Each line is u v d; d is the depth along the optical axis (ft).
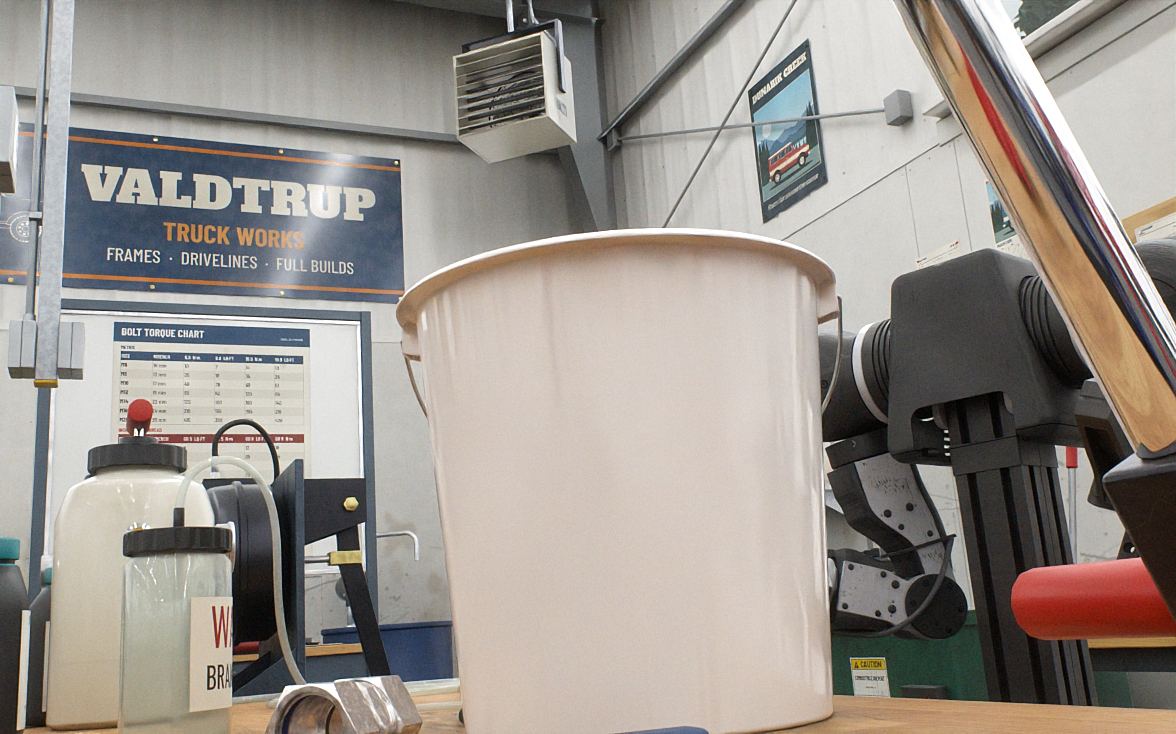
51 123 8.161
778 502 1.982
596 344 1.939
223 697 2.600
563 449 1.925
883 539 3.425
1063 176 0.539
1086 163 0.545
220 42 18.575
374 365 18.240
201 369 10.457
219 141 18.147
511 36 18.134
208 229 17.717
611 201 19.724
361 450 10.847
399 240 18.943
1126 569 0.921
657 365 1.932
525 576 1.930
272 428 10.577
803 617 1.986
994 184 0.562
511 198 20.011
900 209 12.588
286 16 19.179
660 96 18.215
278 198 18.294
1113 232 0.540
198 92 18.233
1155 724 1.613
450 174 19.655
